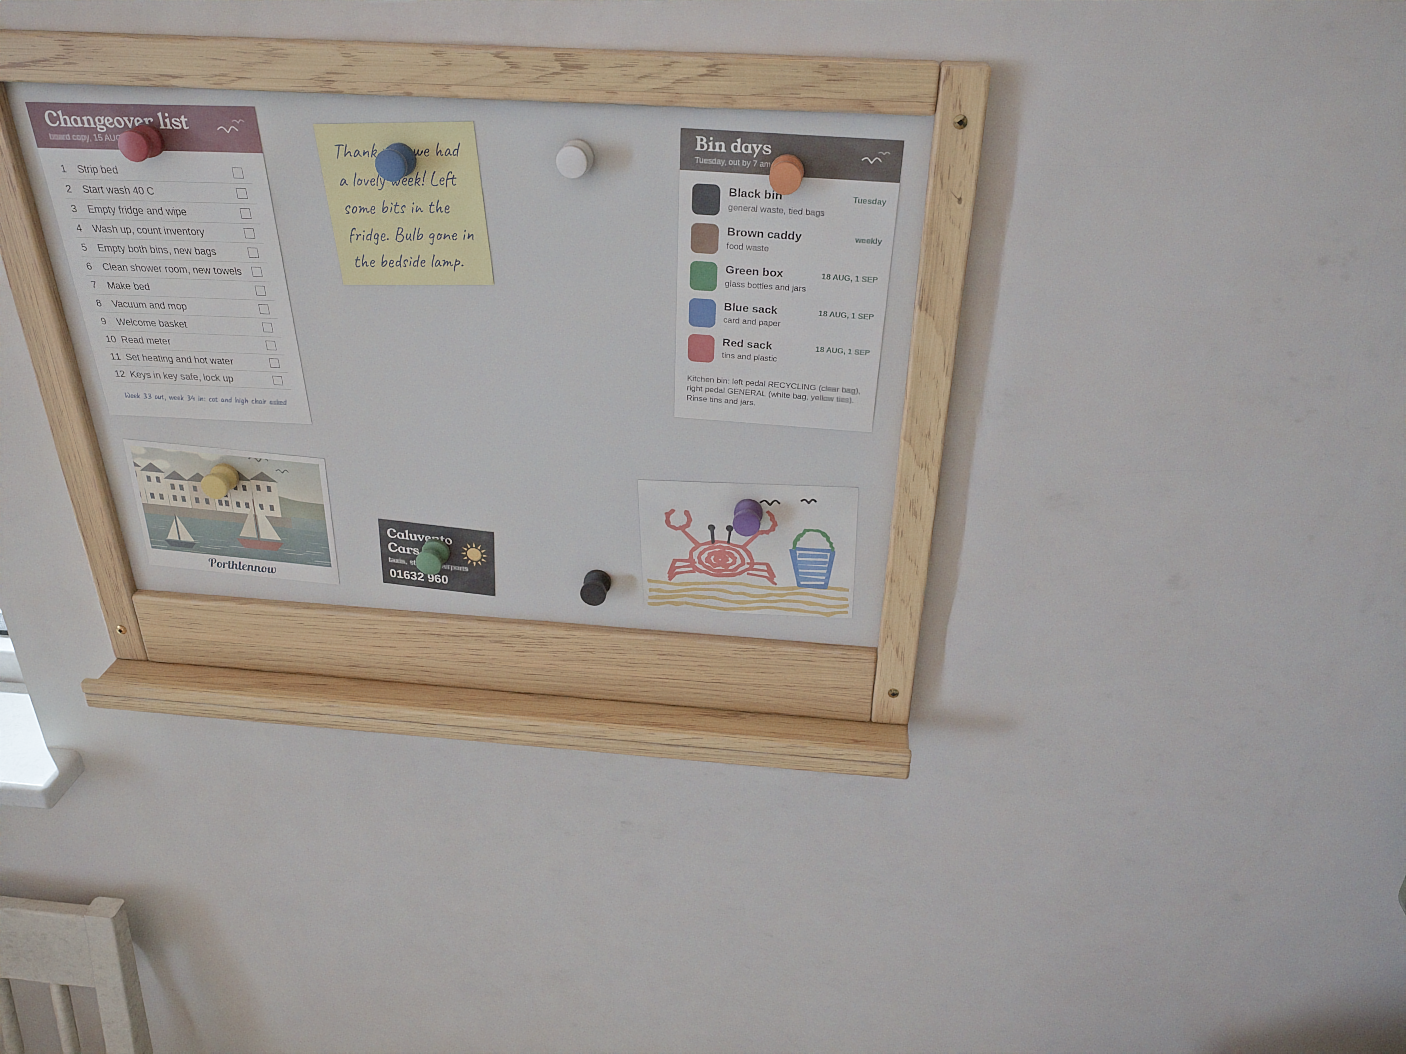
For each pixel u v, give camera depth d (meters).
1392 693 0.835
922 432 0.758
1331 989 0.980
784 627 0.856
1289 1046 1.018
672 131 0.694
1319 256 0.695
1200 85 0.657
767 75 0.663
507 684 0.898
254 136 0.723
